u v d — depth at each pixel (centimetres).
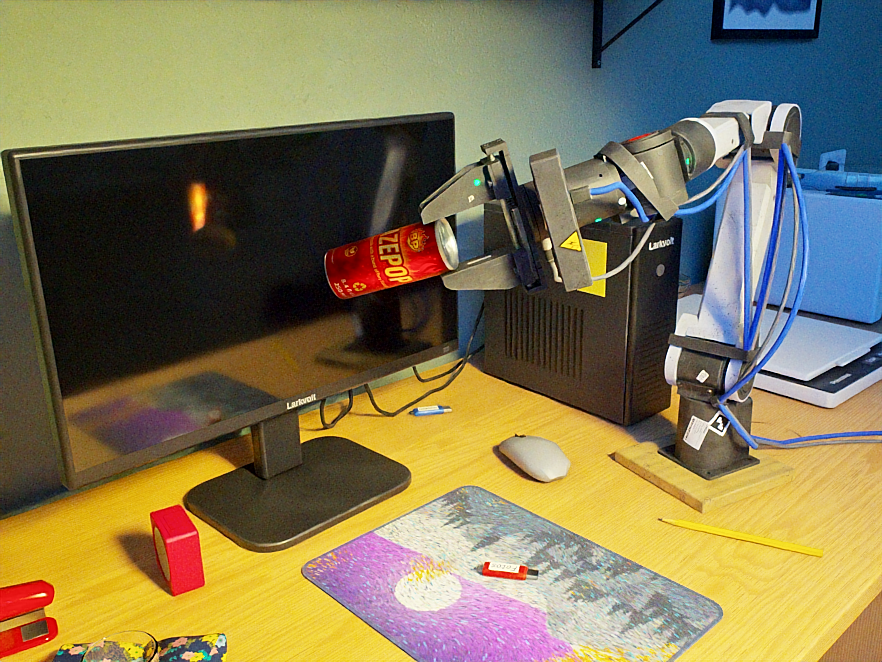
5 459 99.4
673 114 180.7
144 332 81.8
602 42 159.1
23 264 73.8
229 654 74.6
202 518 96.4
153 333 82.5
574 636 75.5
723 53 189.3
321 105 119.1
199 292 85.2
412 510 97.1
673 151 77.3
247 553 89.9
